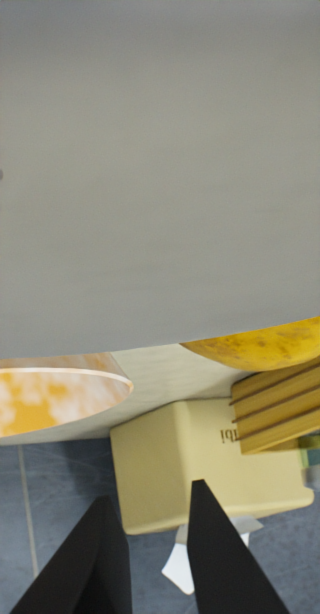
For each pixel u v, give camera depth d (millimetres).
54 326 272
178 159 183
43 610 134
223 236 224
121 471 1022
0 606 1019
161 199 199
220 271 247
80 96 160
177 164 185
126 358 772
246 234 225
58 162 178
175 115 168
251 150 184
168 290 256
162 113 167
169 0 146
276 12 150
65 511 1065
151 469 981
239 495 954
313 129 180
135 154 179
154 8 147
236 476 957
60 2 145
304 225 225
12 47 150
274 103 169
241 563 134
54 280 236
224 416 966
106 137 172
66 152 175
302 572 1145
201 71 158
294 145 184
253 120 173
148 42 151
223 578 132
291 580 1138
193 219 212
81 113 164
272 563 1134
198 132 174
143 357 777
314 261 251
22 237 207
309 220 222
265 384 873
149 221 209
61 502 1066
